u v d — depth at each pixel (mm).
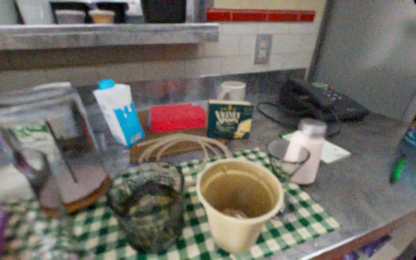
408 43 543
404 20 540
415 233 519
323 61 821
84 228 247
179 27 504
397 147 405
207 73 721
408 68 555
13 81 549
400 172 319
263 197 222
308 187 305
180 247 222
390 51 591
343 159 371
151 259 210
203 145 414
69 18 444
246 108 425
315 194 291
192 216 260
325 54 807
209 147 412
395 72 588
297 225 243
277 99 729
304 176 298
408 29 536
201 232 238
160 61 649
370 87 663
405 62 559
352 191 295
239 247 203
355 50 691
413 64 541
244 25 680
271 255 211
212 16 627
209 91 721
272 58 777
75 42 450
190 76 683
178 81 667
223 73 741
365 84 677
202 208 272
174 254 215
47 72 565
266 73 762
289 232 235
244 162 237
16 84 554
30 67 546
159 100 677
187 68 689
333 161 359
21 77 551
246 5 651
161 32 497
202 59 691
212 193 240
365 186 304
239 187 249
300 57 817
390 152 388
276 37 740
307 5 719
